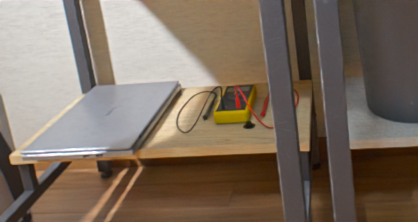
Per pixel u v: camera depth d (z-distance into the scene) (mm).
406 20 820
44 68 1262
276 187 1132
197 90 1142
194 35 1195
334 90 624
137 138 897
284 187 664
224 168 1237
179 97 1113
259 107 1012
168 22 1195
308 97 1033
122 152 866
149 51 1218
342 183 653
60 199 1184
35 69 1266
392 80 863
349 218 664
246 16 1169
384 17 834
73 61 1248
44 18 1229
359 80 1091
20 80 1278
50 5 1219
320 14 603
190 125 966
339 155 644
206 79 1218
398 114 878
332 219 1000
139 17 1200
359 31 902
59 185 1247
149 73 1232
